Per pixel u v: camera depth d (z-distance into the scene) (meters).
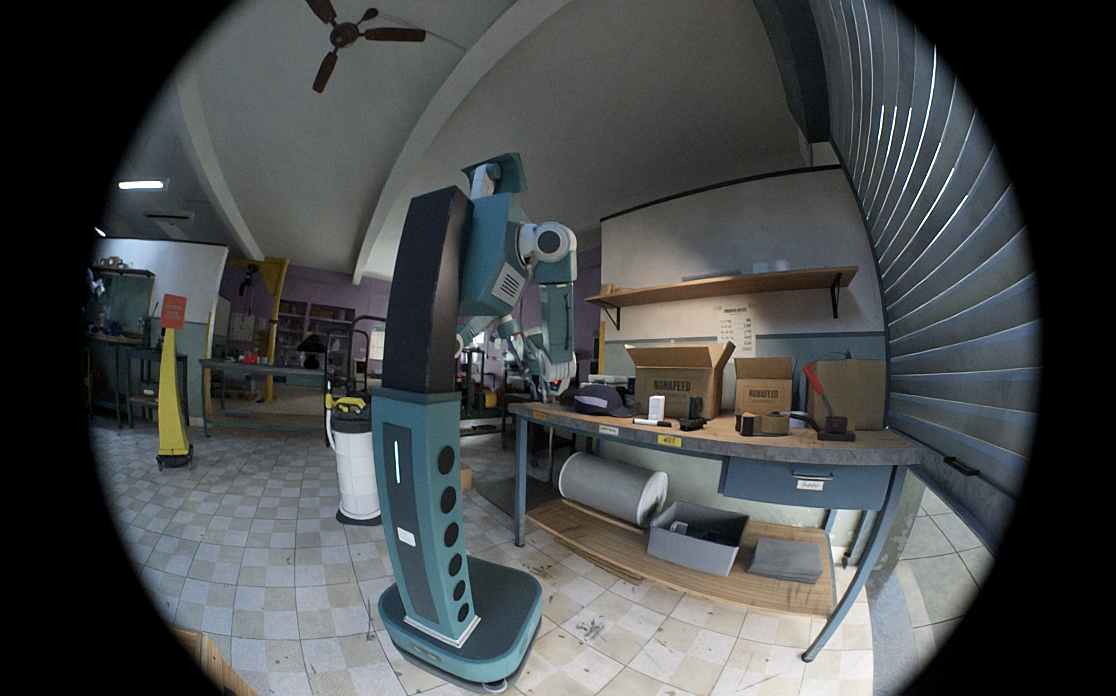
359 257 4.546
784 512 0.929
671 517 1.079
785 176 1.002
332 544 0.829
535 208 3.771
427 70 1.290
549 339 0.704
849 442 0.427
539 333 0.999
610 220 1.878
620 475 1.210
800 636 0.341
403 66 1.173
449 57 1.208
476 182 0.669
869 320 0.733
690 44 0.998
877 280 0.689
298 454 1.672
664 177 2.793
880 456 0.314
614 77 1.489
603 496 1.191
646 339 1.625
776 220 1.076
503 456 2.806
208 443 0.968
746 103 1.394
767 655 0.335
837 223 0.824
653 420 0.916
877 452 0.323
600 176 2.942
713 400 0.943
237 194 1.708
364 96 1.348
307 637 0.268
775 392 0.879
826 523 0.723
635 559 0.869
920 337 0.367
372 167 2.421
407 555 0.423
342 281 6.090
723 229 1.301
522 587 0.662
